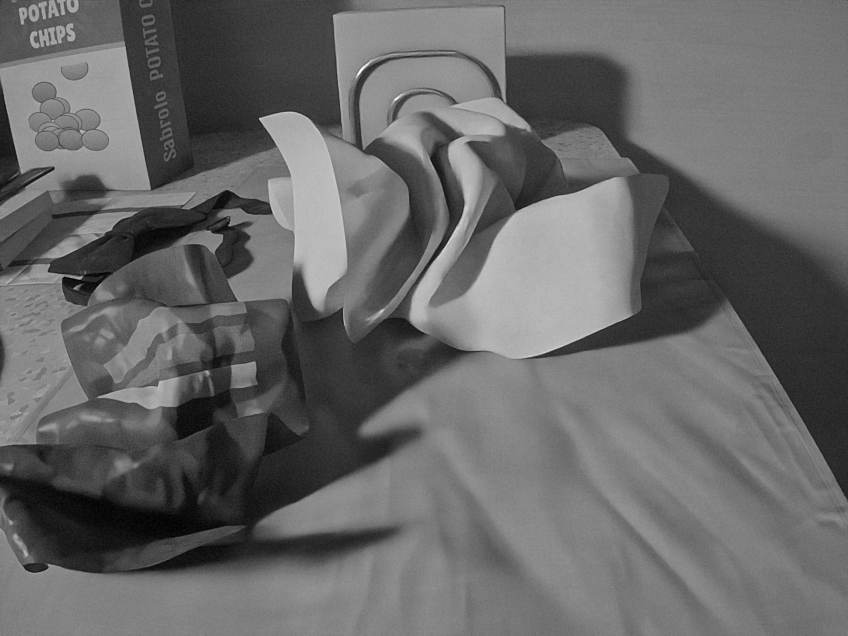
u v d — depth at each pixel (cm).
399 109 57.8
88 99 52.5
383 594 18.9
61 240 46.0
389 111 57.3
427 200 29.7
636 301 27.5
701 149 72.7
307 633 17.7
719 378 27.3
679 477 22.3
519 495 22.2
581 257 27.8
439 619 18.0
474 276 30.5
